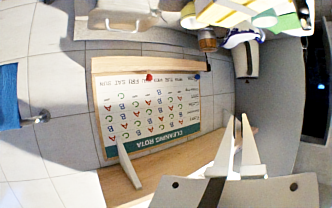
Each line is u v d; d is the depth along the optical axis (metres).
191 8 0.292
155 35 0.474
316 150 1.253
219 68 0.723
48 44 0.292
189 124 0.603
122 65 0.378
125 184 0.335
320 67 2.015
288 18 0.277
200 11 0.233
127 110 0.445
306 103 3.514
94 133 0.402
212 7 0.199
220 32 0.538
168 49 0.529
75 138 0.367
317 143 1.262
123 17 0.278
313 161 1.277
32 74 0.275
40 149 0.299
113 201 0.264
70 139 0.358
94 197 0.400
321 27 1.104
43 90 0.302
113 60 0.362
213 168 0.109
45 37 0.282
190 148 0.544
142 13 0.267
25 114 0.270
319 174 1.115
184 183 0.103
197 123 0.631
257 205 0.058
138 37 0.439
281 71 0.538
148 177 0.369
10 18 0.185
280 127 0.576
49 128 0.318
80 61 0.359
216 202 0.070
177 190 0.101
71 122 0.359
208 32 0.472
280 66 0.538
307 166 1.371
